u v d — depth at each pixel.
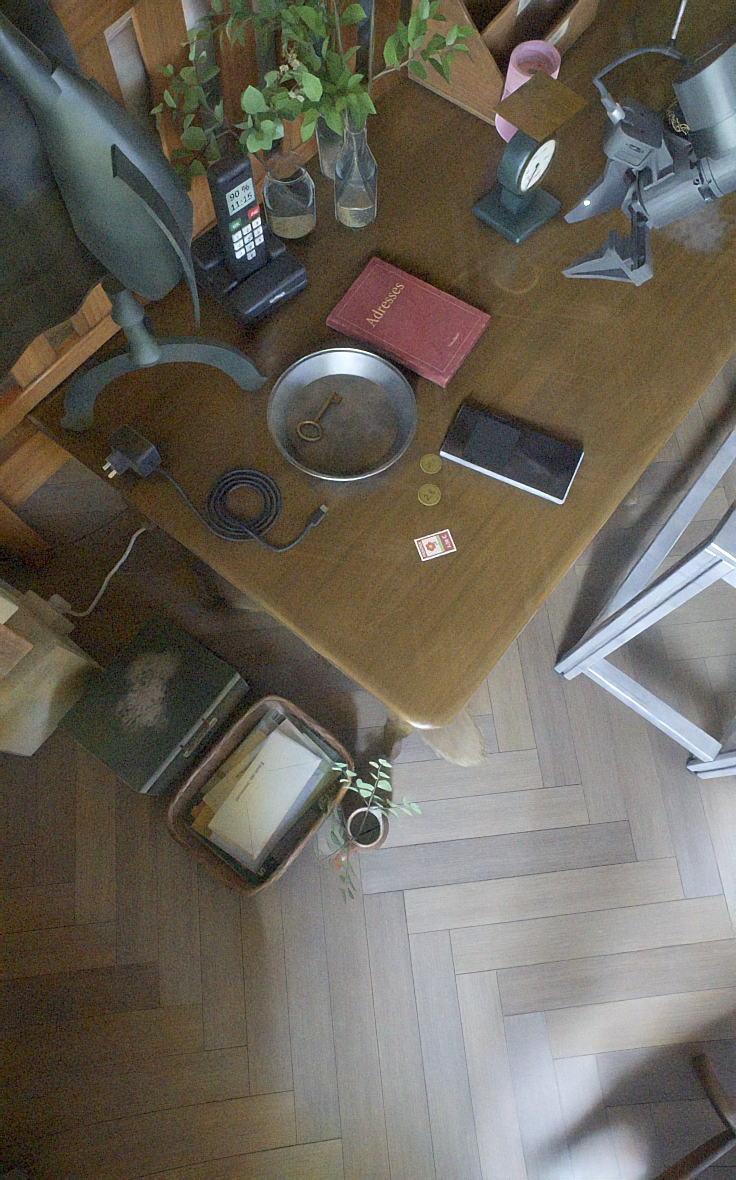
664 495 1.667
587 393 0.853
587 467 0.822
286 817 1.385
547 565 0.784
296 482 0.810
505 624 0.762
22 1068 1.289
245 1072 1.290
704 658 1.547
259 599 0.769
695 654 1.549
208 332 0.871
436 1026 1.319
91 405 0.789
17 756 1.456
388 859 1.408
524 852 1.417
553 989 1.341
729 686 1.528
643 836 1.430
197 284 0.892
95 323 1.294
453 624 0.761
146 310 0.881
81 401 0.778
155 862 1.398
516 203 0.904
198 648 1.359
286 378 0.826
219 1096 1.279
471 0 0.935
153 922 1.365
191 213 0.592
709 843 1.428
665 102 1.004
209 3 1.056
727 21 1.045
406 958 1.354
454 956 1.356
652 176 0.695
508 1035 1.316
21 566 1.584
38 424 0.831
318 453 0.817
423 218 0.932
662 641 1.556
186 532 0.790
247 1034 1.309
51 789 1.437
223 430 0.829
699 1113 1.288
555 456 0.816
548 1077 1.297
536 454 0.816
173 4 1.001
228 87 1.176
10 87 0.847
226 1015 1.318
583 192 0.951
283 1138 1.261
